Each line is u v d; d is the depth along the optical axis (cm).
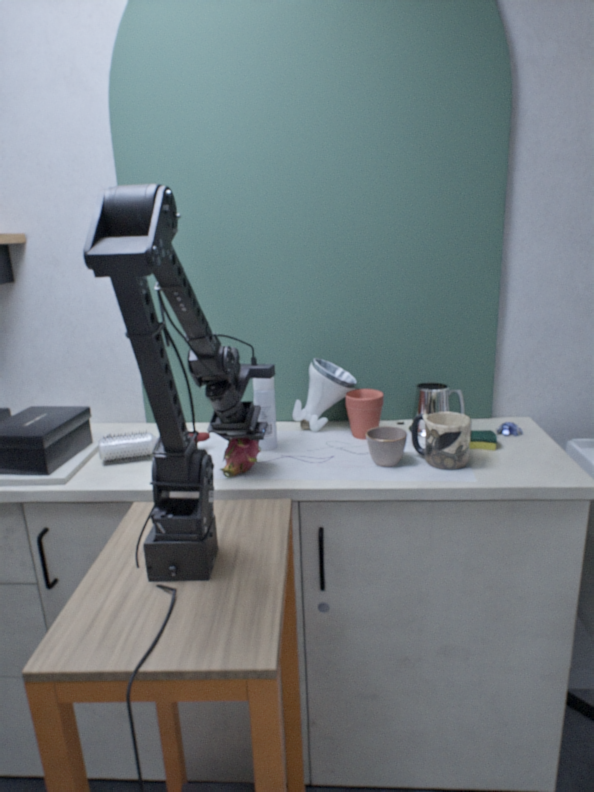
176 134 134.5
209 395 109.9
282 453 132.2
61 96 135.4
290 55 128.2
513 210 136.8
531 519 114.5
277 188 136.7
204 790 121.0
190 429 151.1
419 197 135.3
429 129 130.9
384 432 127.3
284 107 131.4
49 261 147.1
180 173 137.0
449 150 131.9
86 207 142.6
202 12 126.8
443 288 141.2
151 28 128.3
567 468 118.6
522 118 130.9
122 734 137.6
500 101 128.4
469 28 124.6
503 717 129.3
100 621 77.6
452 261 139.2
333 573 120.9
